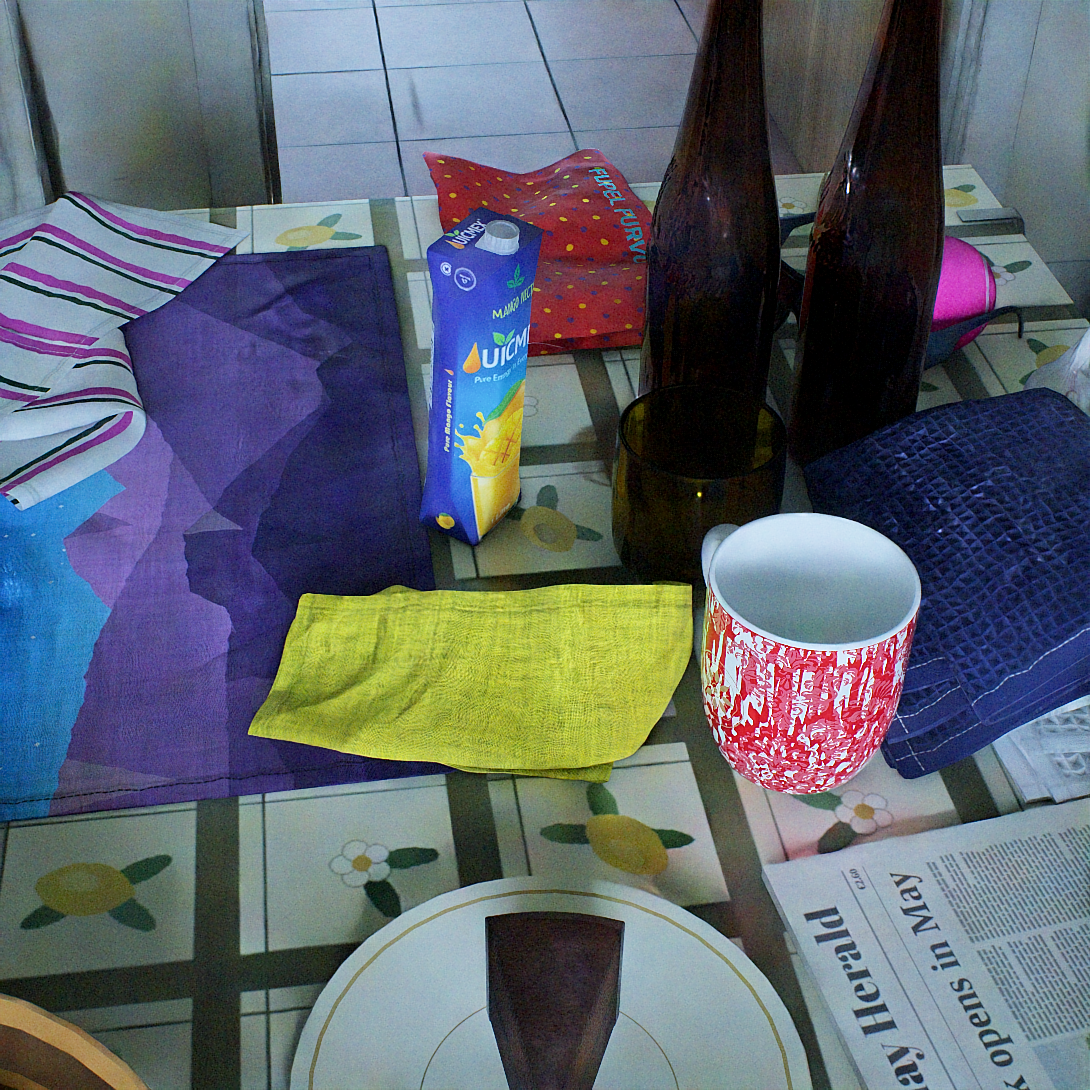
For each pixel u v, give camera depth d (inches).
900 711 28.64
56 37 77.26
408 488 33.96
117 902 25.82
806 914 25.46
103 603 31.15
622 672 28.13
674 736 28.79
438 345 29.95
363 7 130.68
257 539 32.65
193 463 34.56
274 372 37.21
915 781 27.92
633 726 27.86
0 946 25.16
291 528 32.92
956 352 38.33
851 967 24.71
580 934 22.46
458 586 31.81
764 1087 22.71
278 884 26.12
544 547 32.61
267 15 129.28
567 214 41.44
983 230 42.81
